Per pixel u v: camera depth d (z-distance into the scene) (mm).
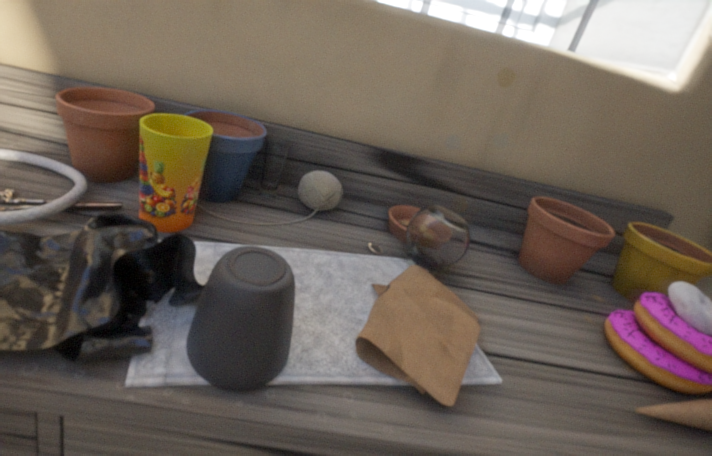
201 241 462
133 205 499
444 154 663
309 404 301
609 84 620
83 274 310
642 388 405
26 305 308
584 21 653
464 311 400
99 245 333
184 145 417
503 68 609
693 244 571
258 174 652
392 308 377
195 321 302
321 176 591
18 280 328
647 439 345
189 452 326
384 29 586
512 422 329
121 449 324
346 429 290
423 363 332
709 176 682
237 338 279
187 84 615
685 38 618
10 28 581
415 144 656
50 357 287
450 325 371
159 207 445
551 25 940
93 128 483
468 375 360
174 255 349
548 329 461
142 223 390
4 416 313
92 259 319
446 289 449
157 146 413
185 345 319
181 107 609
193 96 622
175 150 416
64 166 522
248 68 606
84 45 591
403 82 616
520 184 663
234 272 286
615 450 327
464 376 358
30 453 330
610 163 671
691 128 648
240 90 619
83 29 583
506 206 679
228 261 297
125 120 491
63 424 322
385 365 344
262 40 591
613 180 683
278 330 290
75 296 296
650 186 688
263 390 303
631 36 720
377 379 333
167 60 601
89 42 590
